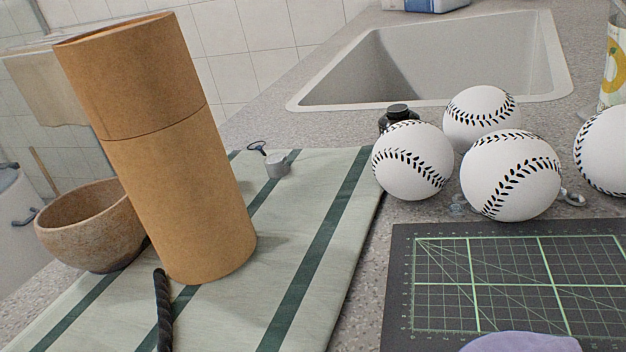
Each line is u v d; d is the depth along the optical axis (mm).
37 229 354
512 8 972
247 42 1597
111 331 326
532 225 336
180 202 314
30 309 373
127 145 290
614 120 319
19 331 351
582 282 280
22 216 1463
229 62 1672
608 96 374
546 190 307
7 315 373
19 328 355
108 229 356
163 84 282
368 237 367
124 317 336
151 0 1654
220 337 299
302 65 904
